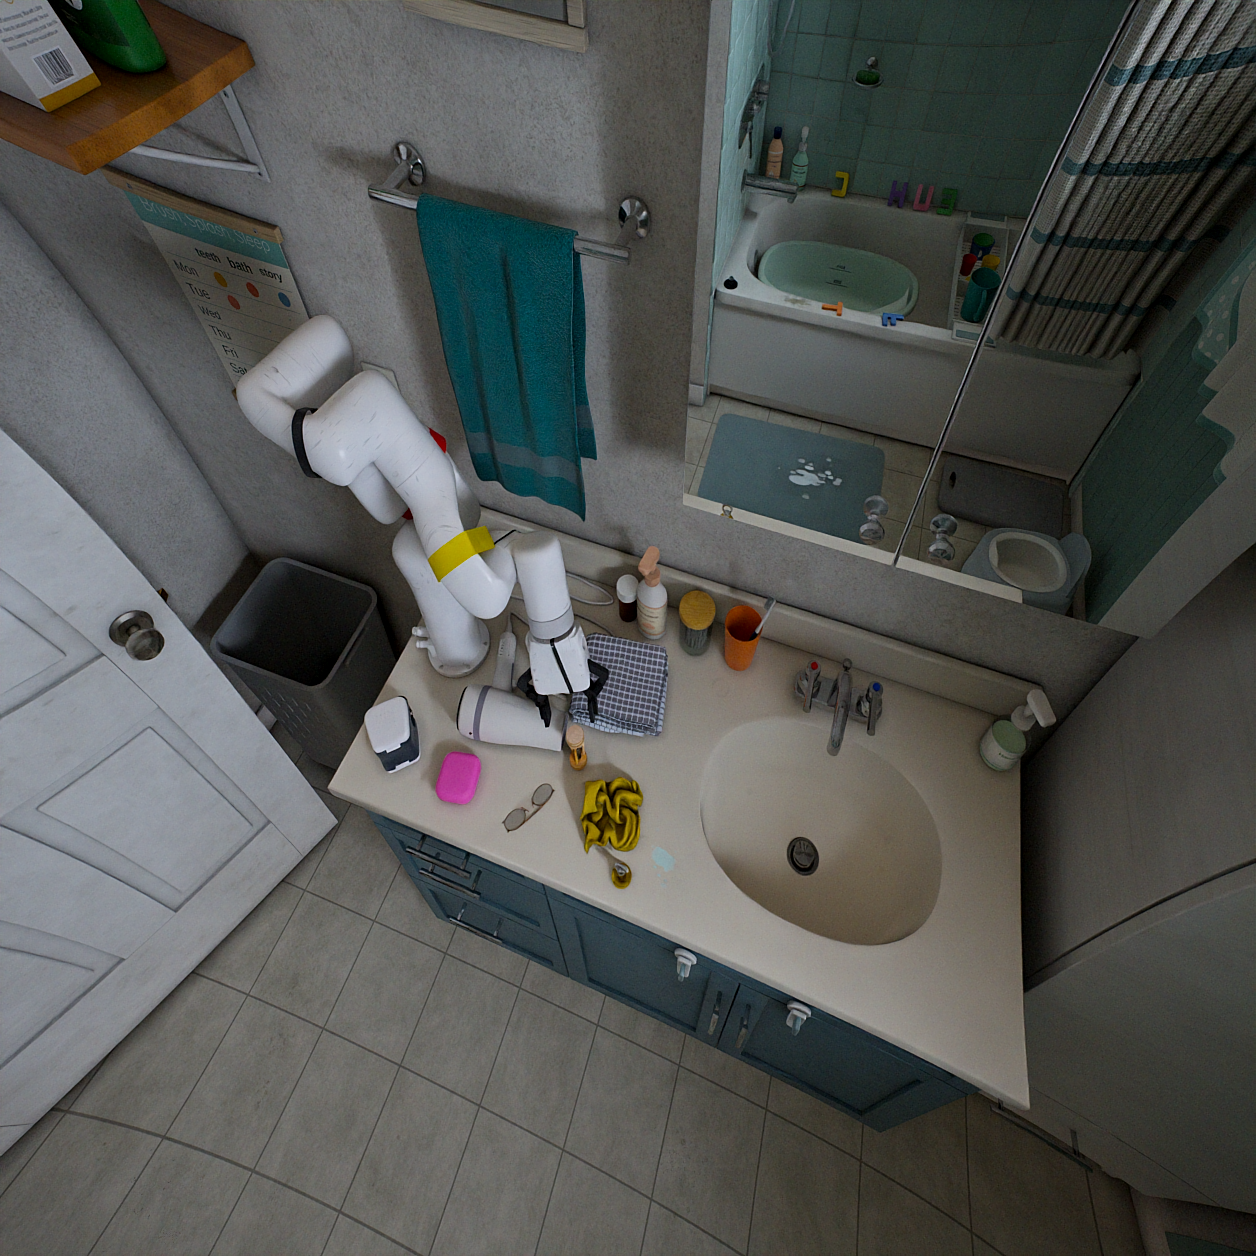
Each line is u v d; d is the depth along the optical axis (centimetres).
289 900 202.4
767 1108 176.1
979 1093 178.4
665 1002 164.1
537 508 145.3
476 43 88.9
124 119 89.2
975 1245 165.8
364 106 100.0
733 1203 167.4
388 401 96.9
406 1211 168.0
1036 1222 168.4
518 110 92.2
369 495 112.0
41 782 138.6
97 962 170.0
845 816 139.3
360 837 211.1
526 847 122.4
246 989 191.5
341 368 101.7
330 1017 187.5
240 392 95.5
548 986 189.9
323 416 93.0
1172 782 96.5
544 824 124.4
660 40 81.3
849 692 124.7
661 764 129.9
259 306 133.6
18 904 148.5
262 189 116.2
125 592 131.8
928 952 113.7
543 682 117.4
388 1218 167.7
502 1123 175.2
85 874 154.8
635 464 126.6
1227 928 89.8
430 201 95.7
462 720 126.7
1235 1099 118.0
